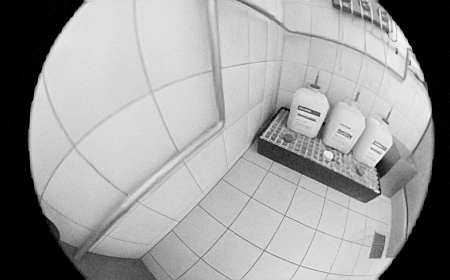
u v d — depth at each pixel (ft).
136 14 0.264
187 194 1.453
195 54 0.776
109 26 0.186
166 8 0.371
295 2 1.140
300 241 1.172
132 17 0.260
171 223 1.366
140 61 0.486
